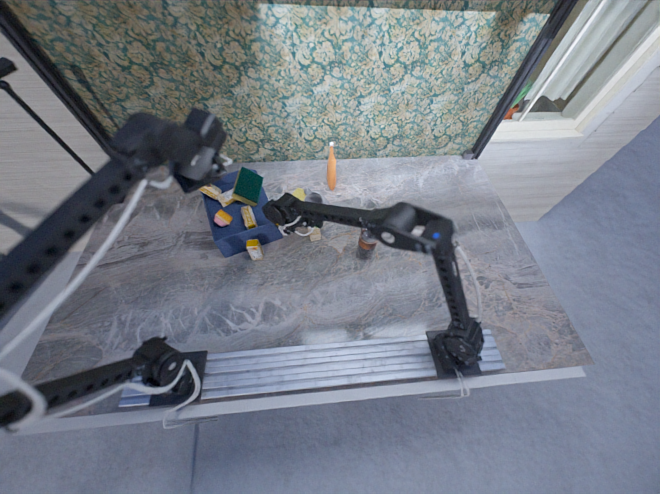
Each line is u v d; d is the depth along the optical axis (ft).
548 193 6.344
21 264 1.022
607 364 5.384
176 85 3.221
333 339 2.842
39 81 3.276
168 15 2.657
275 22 2.781
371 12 2.781
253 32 2.838
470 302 3.122
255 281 3.179
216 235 3.248
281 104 3.538
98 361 2.653
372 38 2.983
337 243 3.513
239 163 4.296
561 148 5.155
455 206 3.939
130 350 2.718
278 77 3.246
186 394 2.371
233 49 2.954
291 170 4.246
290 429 4.627
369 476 4.321
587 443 4.656
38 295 5.782
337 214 2.059
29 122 3.675
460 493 4.244
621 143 5.175
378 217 1.758
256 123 3.740
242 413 4.732
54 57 2.871
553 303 3.149
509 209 6.783
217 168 1.870
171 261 3.289
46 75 2.899
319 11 2.736
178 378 2.067
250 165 4.278
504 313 3.062
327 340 2.834
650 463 4.531
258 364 2.565
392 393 2.592
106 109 3.391
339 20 2.815
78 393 1.481
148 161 1.327
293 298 3.078
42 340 2.743
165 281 3.142
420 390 2.614
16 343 1.055
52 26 2.650
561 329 2.981
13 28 2.557
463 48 3.153
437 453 4.512
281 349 2.646
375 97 3.571
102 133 3.614
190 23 2.726
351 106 3.650
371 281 3.228
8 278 1.002
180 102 3.398
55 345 2.720
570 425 4.793
